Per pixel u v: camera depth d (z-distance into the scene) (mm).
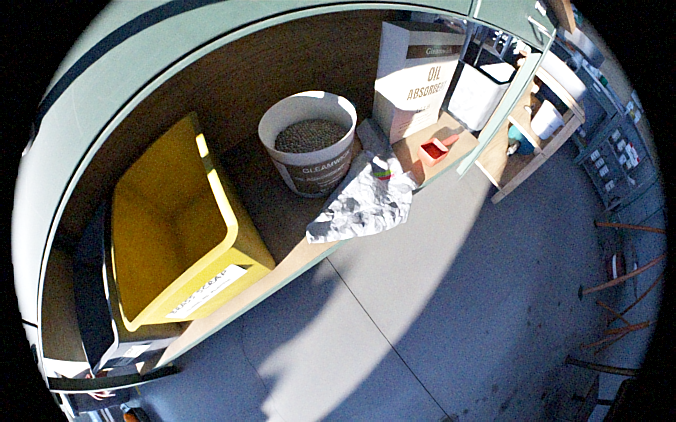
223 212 267
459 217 773
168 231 512
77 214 279
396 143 621
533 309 628
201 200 569
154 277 356
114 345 190
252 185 581
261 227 538
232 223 261
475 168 853
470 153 653
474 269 704
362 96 706
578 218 764
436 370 593
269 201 562
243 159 616
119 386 233
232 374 596
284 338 647
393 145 618
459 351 609
